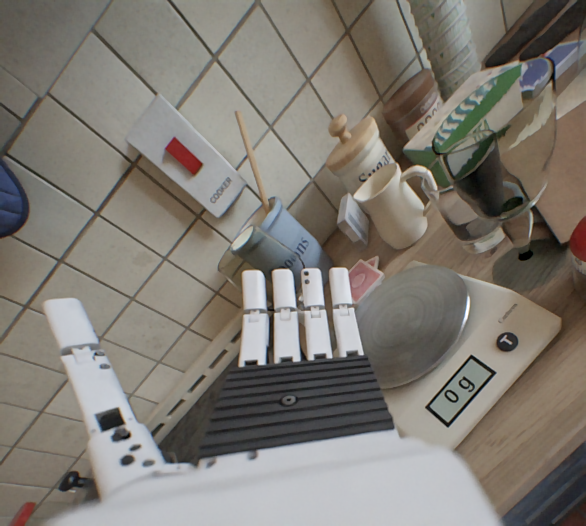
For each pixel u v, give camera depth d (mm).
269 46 443
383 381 269
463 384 240
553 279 266
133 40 383
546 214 292
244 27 421
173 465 102
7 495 615
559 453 209
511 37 558
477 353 243
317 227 617
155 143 418
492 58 550
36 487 635
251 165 467
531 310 237
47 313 130
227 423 107
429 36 465
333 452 56
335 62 489
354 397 122
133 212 471
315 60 476
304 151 534
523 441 217
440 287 283
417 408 250
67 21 358
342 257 557
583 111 337
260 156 508
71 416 591
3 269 438
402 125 500
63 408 576
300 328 522
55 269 467
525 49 489
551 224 283
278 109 486
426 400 249
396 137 534
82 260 474
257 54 441
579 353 223
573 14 459
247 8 413
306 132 520
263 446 100
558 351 233
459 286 268
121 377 596
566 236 269
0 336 477
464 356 246
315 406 117
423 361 251
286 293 188
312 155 543
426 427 243
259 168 517
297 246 481
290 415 111
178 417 662
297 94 490
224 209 497
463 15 451
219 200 487
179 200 492
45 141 393
